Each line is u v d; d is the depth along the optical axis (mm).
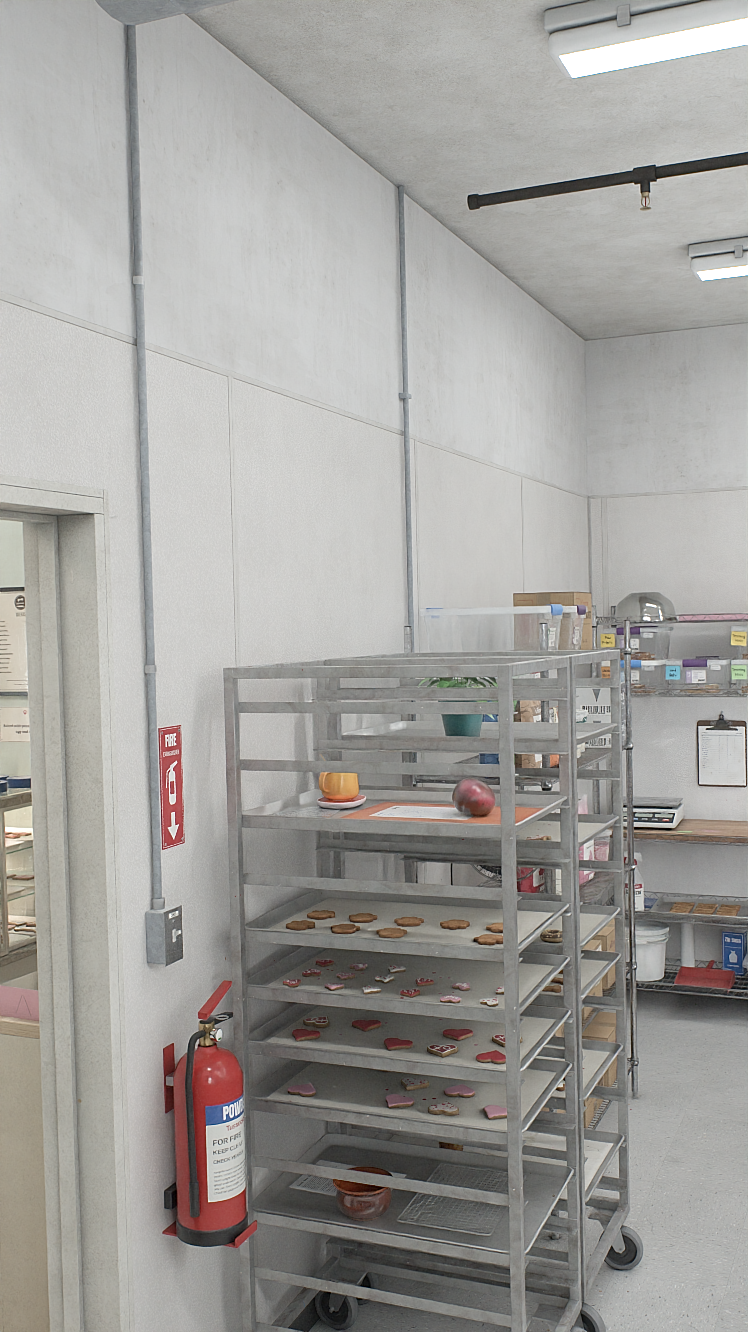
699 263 4687
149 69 2706
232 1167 2658
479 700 3112
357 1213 2875
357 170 3722
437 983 2944
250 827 2874
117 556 2582
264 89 3189
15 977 4758
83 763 2526
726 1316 3364
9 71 2285
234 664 3023
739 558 6055
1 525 5390
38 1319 3107
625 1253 3600
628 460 6240
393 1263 3318
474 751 3137
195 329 2871
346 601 3623
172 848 2764
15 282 2295
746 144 3713
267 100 3203
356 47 3026
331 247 3550
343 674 2743
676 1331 3299
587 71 2952
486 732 3640
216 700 2943
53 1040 2583
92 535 2495
